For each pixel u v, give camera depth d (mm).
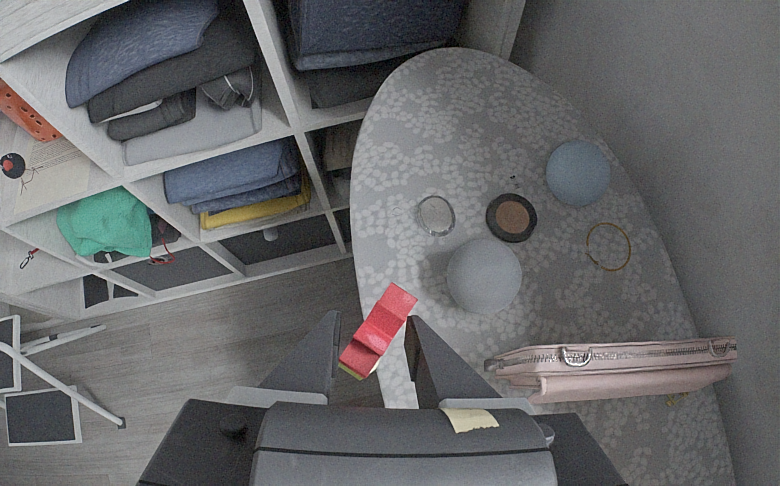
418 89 500
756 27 239
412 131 479
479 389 124
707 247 375
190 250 1088
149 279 1206
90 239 874
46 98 472
